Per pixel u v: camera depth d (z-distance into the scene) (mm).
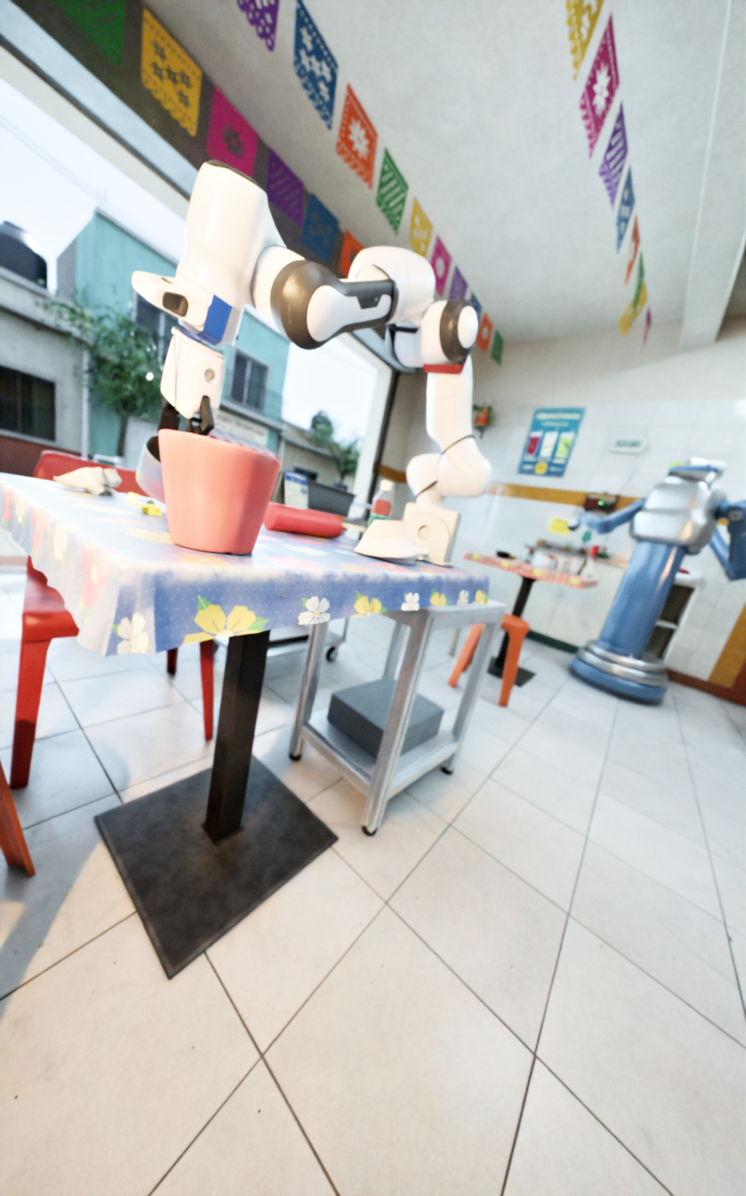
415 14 1569
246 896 735
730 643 2941
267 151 2297
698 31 1442
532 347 3745
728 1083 619
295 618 352
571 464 3578
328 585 375
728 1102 595
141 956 615
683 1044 658
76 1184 411
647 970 770
